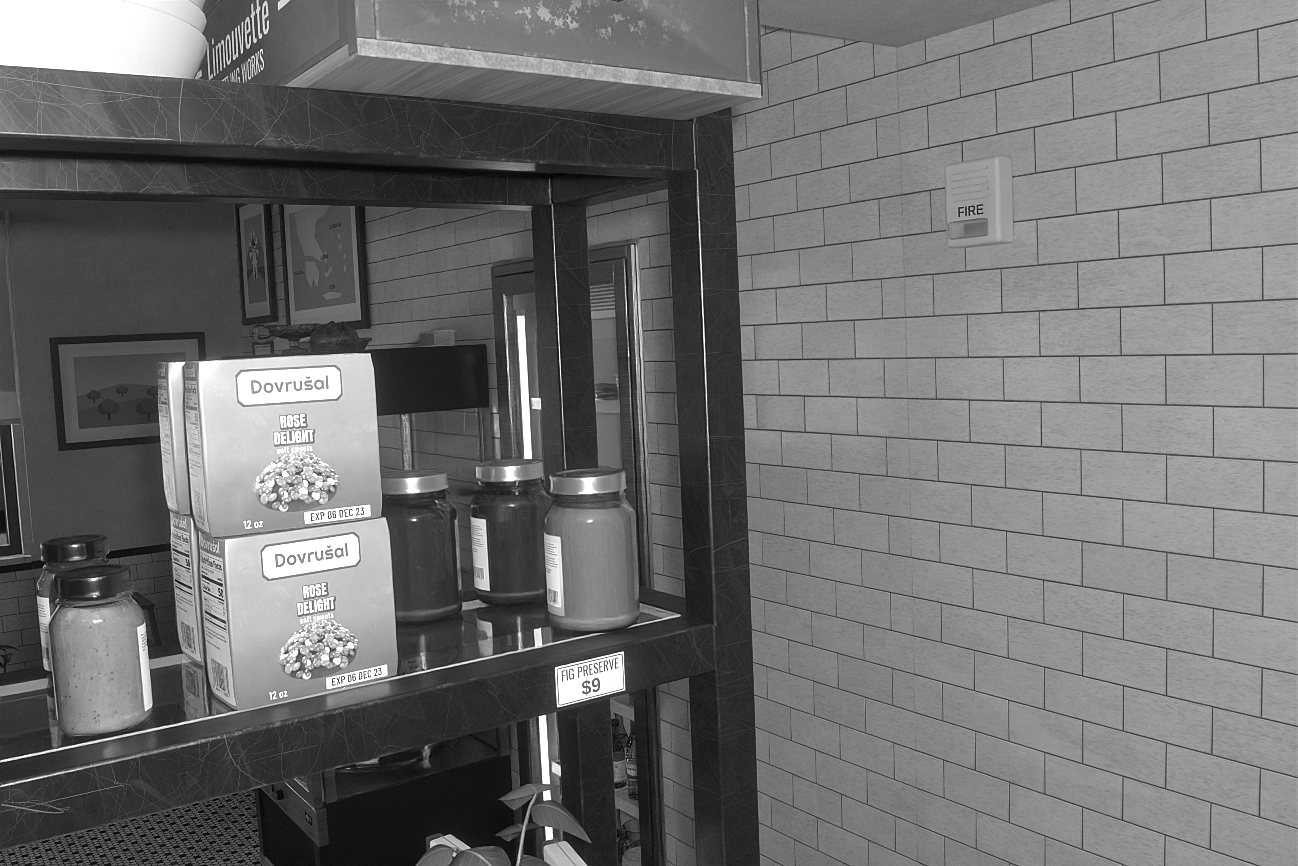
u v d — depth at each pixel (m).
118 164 0.840
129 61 0.682
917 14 1.923
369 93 0.726
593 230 3.053
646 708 3.008
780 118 2.427
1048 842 2.009
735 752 0.925
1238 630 1.696
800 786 2.549
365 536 0.776
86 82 0.628
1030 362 1.965
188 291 5.653
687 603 0.935
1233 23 1.624
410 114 0.742
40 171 0.809
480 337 3.638
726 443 0.907
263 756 0.701
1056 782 1.987
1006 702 2.064
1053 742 1.986
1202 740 1.756
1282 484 1.625
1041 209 1.921
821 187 2.344
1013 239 1.966
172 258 5.602
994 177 1.939
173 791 0.669
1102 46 1.800
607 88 0.750
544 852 1.043
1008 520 2.030
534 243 1.089
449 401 3.529
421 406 3.476
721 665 0.912
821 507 2.423
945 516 2.148
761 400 2.553
